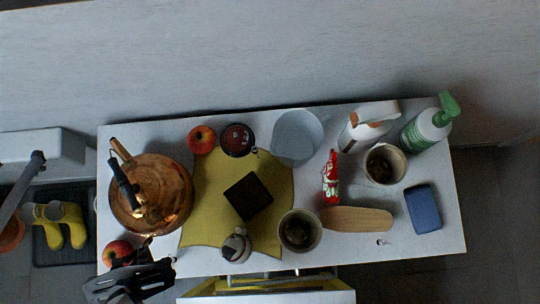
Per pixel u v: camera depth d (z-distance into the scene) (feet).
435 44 2.417
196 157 3.130
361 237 2.980
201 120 3.198
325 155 3.114
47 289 5.617
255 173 3.095
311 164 3.103
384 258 2.944
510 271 5.501
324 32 2.169
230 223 3.022
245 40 2.187
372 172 3.067
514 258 5.536
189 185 2.951
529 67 2.913
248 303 3.502
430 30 2.233
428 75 2.926
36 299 5.591
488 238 5.604
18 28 1.850
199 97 2.993
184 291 5.569
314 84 2.929
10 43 1.975
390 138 3.128
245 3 1.836
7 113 2.948
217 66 2.486
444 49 2.497
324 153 3.118
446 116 2.424
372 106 2.327
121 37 2.032
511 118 4.444
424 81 3.045
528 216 5.650
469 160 5.841
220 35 2.108
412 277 5.526
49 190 5.821
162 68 2.442
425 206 2.932
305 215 2.868
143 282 2.125
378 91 3.192
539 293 5.428
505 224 5.636
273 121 3.181
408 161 3.087
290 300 3.498
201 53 2.293
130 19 1.877
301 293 3.508
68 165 3.600
